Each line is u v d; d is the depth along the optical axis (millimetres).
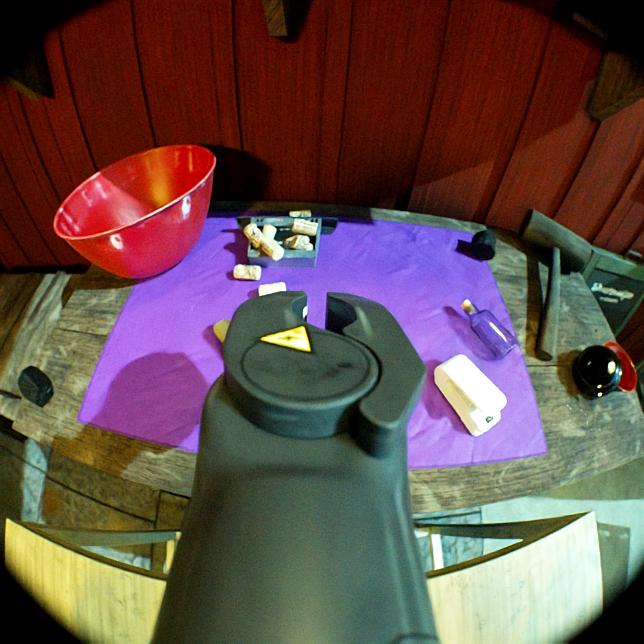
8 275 679
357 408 73
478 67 356
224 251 490
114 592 181
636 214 500
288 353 88
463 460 298
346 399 70
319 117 475
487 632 173
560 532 242
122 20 264
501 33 290
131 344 367
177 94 420
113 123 445
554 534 242
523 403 341
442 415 333
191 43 341
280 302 131
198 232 433
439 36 324
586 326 438
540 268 529
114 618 157
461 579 225
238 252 489
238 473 59
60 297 631
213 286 440
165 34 316
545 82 334
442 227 578
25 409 280
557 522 293
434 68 375
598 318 454
